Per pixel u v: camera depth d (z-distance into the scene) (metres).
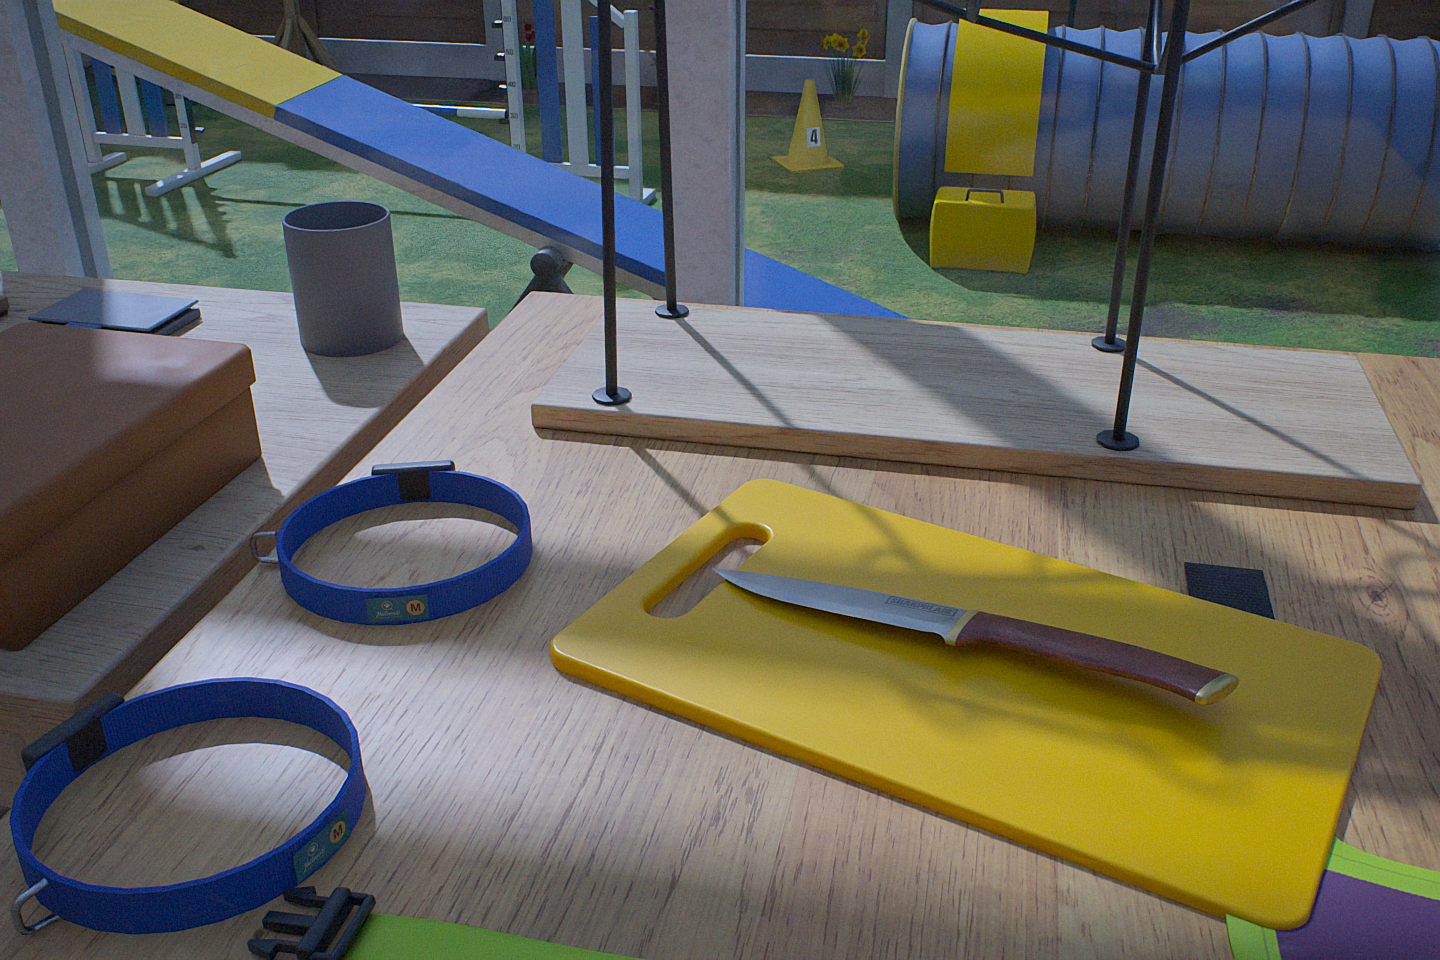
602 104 0.816
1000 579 0.711
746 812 0.565
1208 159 3.839
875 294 3.754
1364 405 0.882
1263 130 3.784
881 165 4.971
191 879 0.531
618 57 6.178
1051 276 3.886
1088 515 0.789
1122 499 0.806
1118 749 0.590
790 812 0.565
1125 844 0.539
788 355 0.957
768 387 0.908
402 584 0.723
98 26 2.612
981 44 3.928
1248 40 3.910
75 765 0.582
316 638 0.678
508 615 0.697
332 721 0.600
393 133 2.698
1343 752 0.589
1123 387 0.813
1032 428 0.851
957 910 0.517
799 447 0.858
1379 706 0.629
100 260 1.480
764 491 0.794
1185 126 3.826
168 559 0.785
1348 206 3.852
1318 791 0.567
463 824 0.559
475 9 6.228
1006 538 0.766
